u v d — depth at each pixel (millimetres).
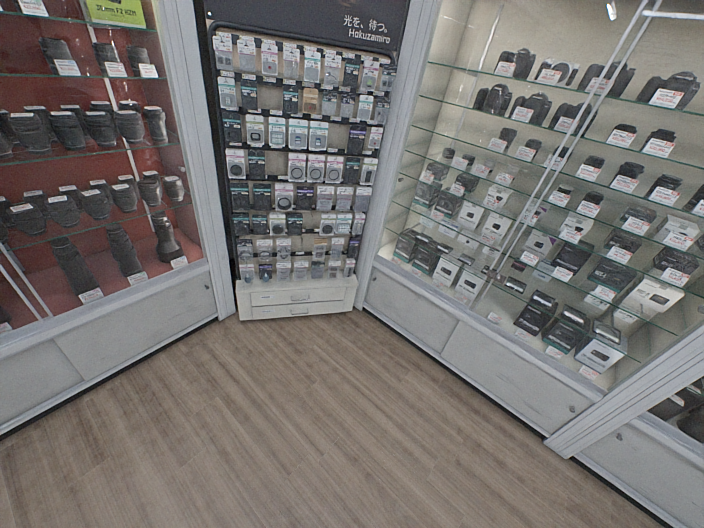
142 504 1171
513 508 1336
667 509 1326
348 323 2067
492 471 1445
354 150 1370
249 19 1084
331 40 1160
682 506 1280
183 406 1482
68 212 1110
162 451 1320
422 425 1575
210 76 1589
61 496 1157
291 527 1179
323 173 1530
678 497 1276
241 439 1402
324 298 1915
